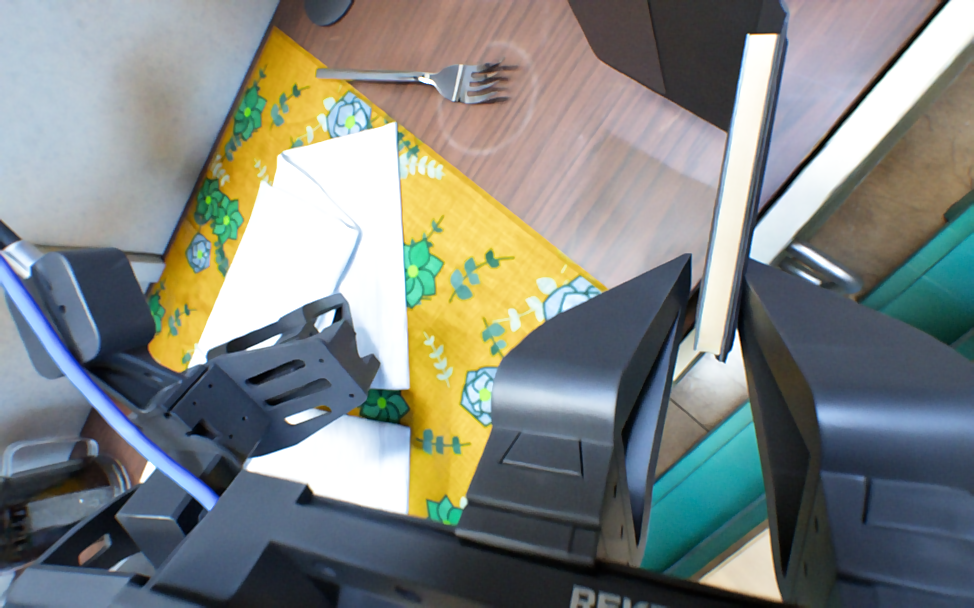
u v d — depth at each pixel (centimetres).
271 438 27.7
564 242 30.7
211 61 43.8
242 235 45.7
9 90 35.7
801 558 7.3
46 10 34.4
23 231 42.1
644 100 28.5
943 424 5.6
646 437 10.3
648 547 67.0
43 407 54.5
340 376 24.4
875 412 5.8
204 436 23.7
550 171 31.2
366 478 37.3
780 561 8.8
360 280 38.0
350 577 7.3
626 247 28.8
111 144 42.5
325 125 40.8
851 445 5.9
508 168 32.7
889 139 31.4
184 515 21.0
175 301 50.7
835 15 24.2
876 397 5.9
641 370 8.5
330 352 23.7
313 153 40.8
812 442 6.3
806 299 9.0
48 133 39.0
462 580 6.3
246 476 8.7
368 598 8.9
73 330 20.3
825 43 24.3
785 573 8.6
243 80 46.3
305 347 23.7
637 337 8.4
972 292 51.8
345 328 25.3
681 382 79.4
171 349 50.8
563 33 31.0
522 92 32.3
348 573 7.2
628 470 10.0
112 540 22.0
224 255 46.9
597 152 29.8
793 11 25.0
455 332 34.3
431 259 35.4
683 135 27.4
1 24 33.3
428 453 35.1
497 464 7.4
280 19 44.0
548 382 7.5
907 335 7.2
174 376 23.0
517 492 6.9
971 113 63.3
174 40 40.8
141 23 38.6
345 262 37.7
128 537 22.8
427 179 35.7
